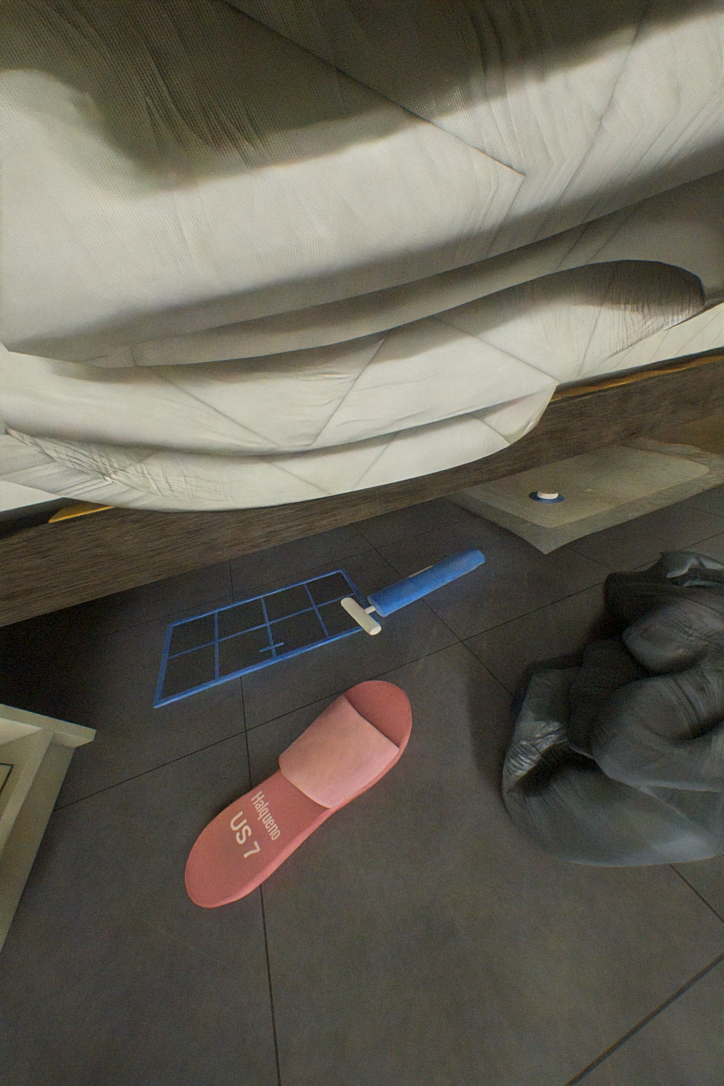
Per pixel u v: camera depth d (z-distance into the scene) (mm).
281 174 77
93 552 299
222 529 333
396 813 288
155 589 658
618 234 134
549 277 182
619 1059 179
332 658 444
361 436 199
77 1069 201
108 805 327
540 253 132
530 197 87
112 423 126
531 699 301
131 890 269
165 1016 213
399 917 235
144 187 74
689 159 93
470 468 408
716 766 208
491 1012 197
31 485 144
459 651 424
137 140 72
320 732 301
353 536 727
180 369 146
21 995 230
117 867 283
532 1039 188
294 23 70
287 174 77
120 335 98
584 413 419
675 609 292
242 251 79
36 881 283
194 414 149
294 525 364
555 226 101
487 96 76
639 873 237
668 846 218
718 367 459
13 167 71
